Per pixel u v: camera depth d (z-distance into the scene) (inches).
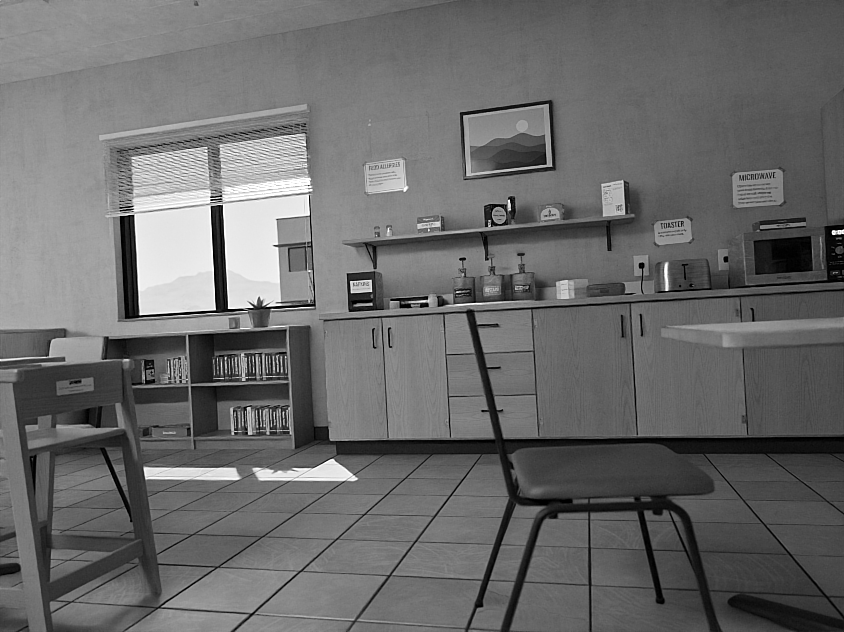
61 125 201.64
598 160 160.83
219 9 167.44
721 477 116.83
